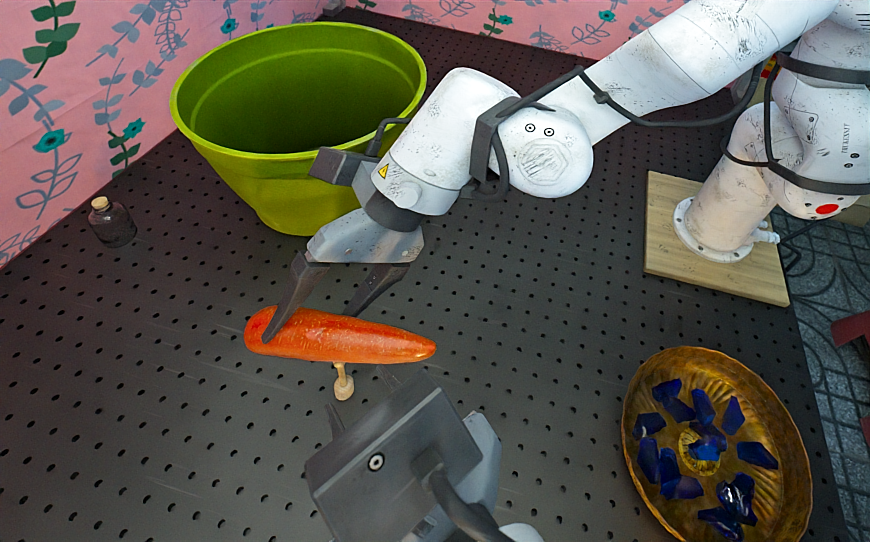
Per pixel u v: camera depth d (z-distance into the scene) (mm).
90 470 497
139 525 469
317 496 220
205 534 470
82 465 499
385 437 238
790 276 1598
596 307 706
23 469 491
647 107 488
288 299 401
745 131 686
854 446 1216
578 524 509
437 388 256
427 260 733
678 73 415
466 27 1265
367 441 239
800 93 587
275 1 1051
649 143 1011
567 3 1163
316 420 554
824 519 538
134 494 486
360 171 472
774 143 639
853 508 1113
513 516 508
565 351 650
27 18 587
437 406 251
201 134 655
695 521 522
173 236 714
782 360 676
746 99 480
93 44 679
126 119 769
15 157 622
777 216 1803
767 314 730
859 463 1187
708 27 413
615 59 484
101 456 506
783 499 541
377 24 1254
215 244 712
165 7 778
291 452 528
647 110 491
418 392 259
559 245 783
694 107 1132
